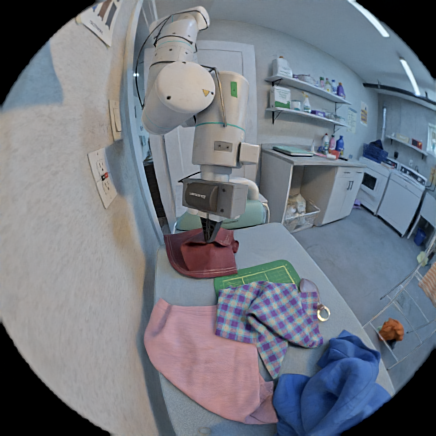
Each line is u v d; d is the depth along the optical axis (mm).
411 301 514
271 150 1449
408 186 1090
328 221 1707
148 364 190
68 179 134
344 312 196
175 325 197
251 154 250
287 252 353
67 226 128
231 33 759
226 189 251
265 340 183
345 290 980
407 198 1143
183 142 1216
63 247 113
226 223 448
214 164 243
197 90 177
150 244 506
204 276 295
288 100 1168
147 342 170
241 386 119
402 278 803
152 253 506
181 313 222
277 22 583
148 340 172
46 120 64
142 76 1526
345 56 775
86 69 98
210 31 713
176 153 1244
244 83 214
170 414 64
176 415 65
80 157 160
